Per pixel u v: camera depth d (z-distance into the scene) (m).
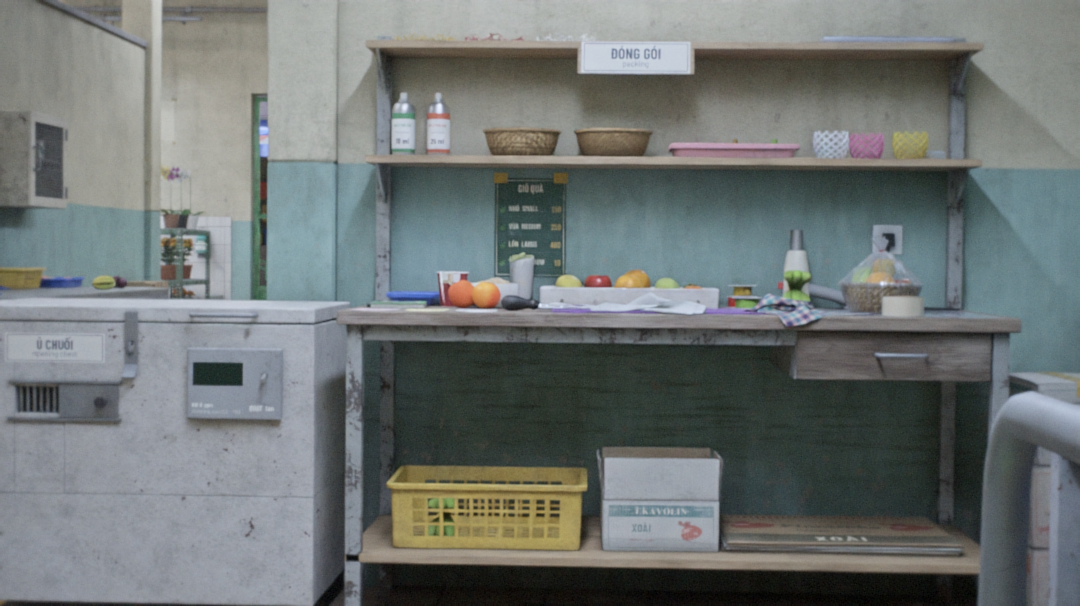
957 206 4.529
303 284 4.609
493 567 4.659
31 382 4.030
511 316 3.932
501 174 4.620
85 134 9.010
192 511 4.034
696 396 4.619
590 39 4.437
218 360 3.989
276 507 4.024
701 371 4.616
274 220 4.607
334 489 4.330
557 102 4.612
